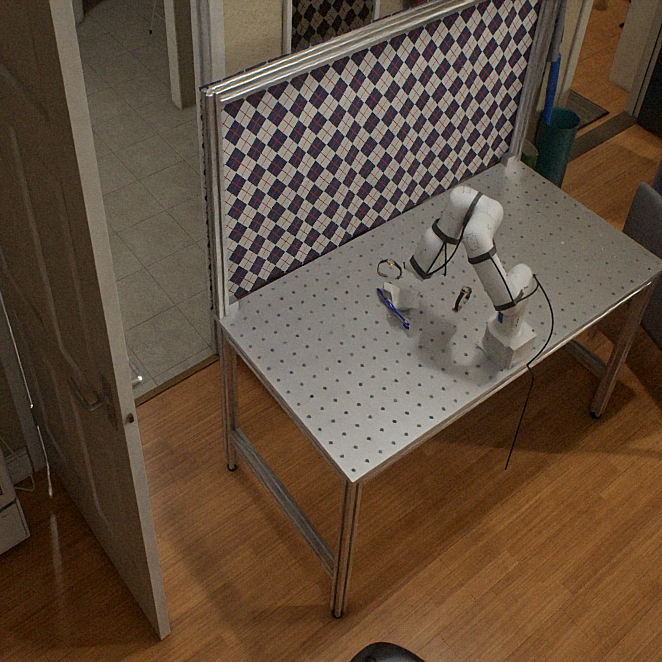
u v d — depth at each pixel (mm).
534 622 2705
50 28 1320
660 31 4429
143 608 2686
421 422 2319
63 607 2734
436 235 2341
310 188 2588
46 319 2182
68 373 2220
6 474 2635
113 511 2478
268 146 2377
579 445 3187
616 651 2641
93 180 1516
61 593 2767
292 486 3056
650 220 3038
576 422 3263
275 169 2445
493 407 3312
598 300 2655
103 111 4770
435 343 2524
